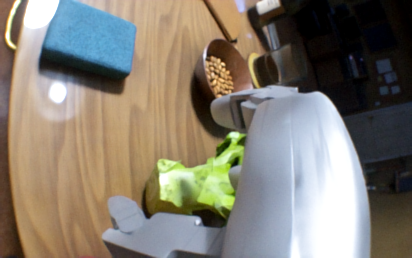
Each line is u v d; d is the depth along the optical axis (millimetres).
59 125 190
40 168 169
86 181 201
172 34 322
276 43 588
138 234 81
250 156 66
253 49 500
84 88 215
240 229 50
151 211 218
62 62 191
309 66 4396
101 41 211
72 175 191
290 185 51
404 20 3365
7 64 795
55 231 165
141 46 278
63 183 183
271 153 61
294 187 50
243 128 158
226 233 54
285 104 83
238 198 59
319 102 76
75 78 209
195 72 335
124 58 229
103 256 193
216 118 176
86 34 199
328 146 54
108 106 233
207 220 307
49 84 187
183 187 212
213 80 354
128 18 268
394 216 1216
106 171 219
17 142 156
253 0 574
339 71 4199
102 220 203
